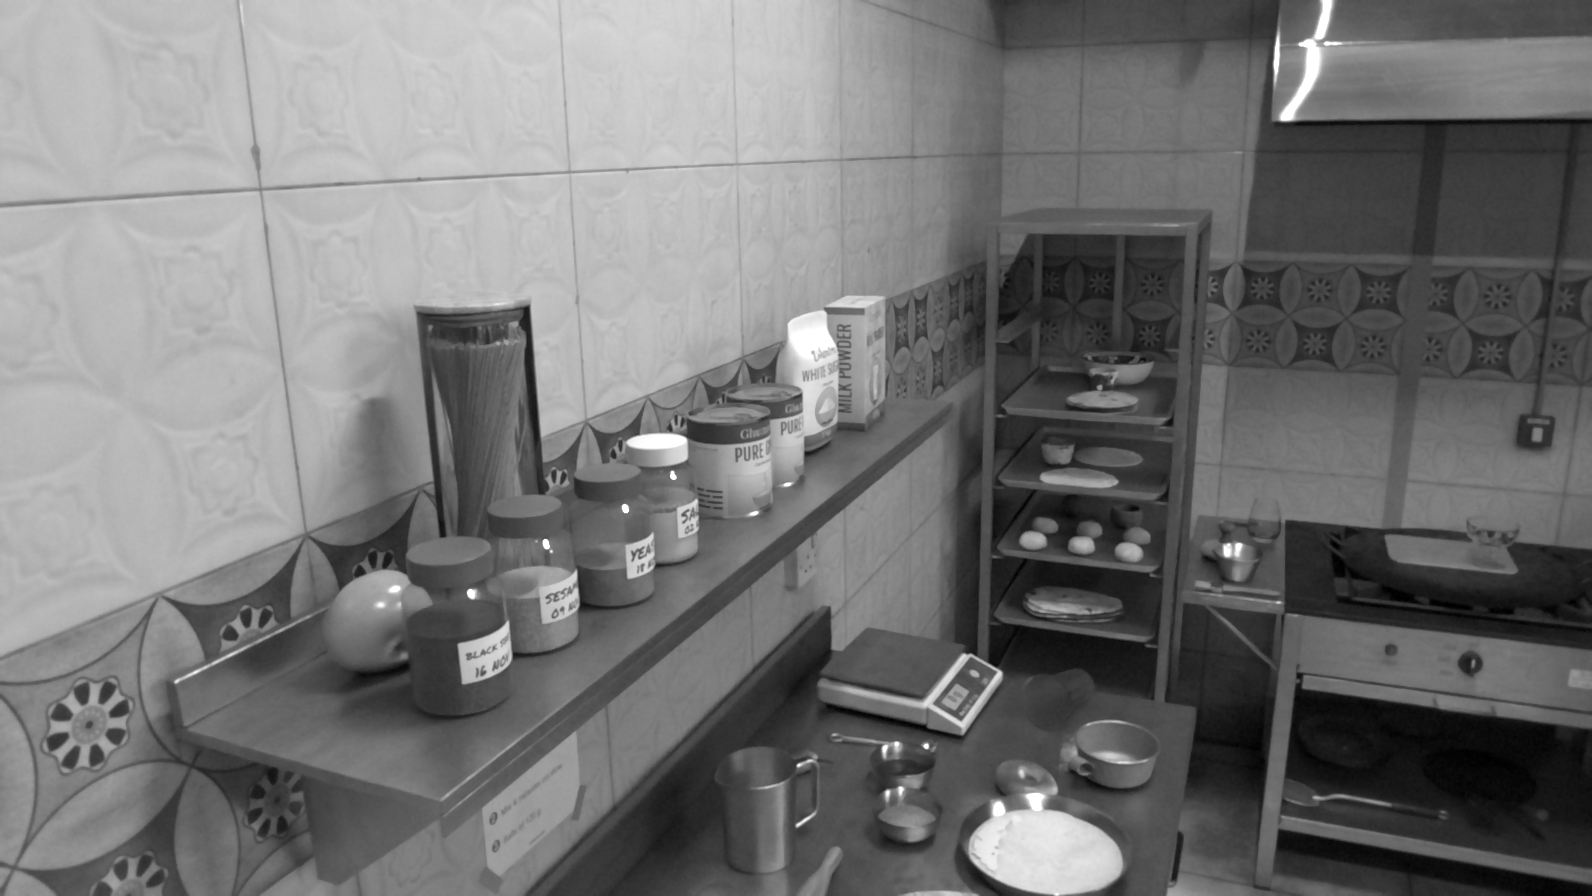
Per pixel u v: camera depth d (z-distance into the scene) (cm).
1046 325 336.8
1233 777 327.0
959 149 285.6
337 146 97.7
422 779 77.3
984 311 324.3
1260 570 280.5
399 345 107.0
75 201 76.0
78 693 79.2
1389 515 310.8
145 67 80.0
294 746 81.9
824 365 157.2
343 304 100.0
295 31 92.2
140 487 82.7
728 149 167.1
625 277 143.6
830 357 159.0
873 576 248.7
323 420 98.9
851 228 217.9
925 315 269.3
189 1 82.7
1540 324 284.6
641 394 149.7
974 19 289.3
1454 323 292.7
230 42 86.5
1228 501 327.8
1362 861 285.7
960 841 149.0
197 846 89.7
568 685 90.9
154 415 83.3
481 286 117.5
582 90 131.3
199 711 85.8
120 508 81.3
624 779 153.8
